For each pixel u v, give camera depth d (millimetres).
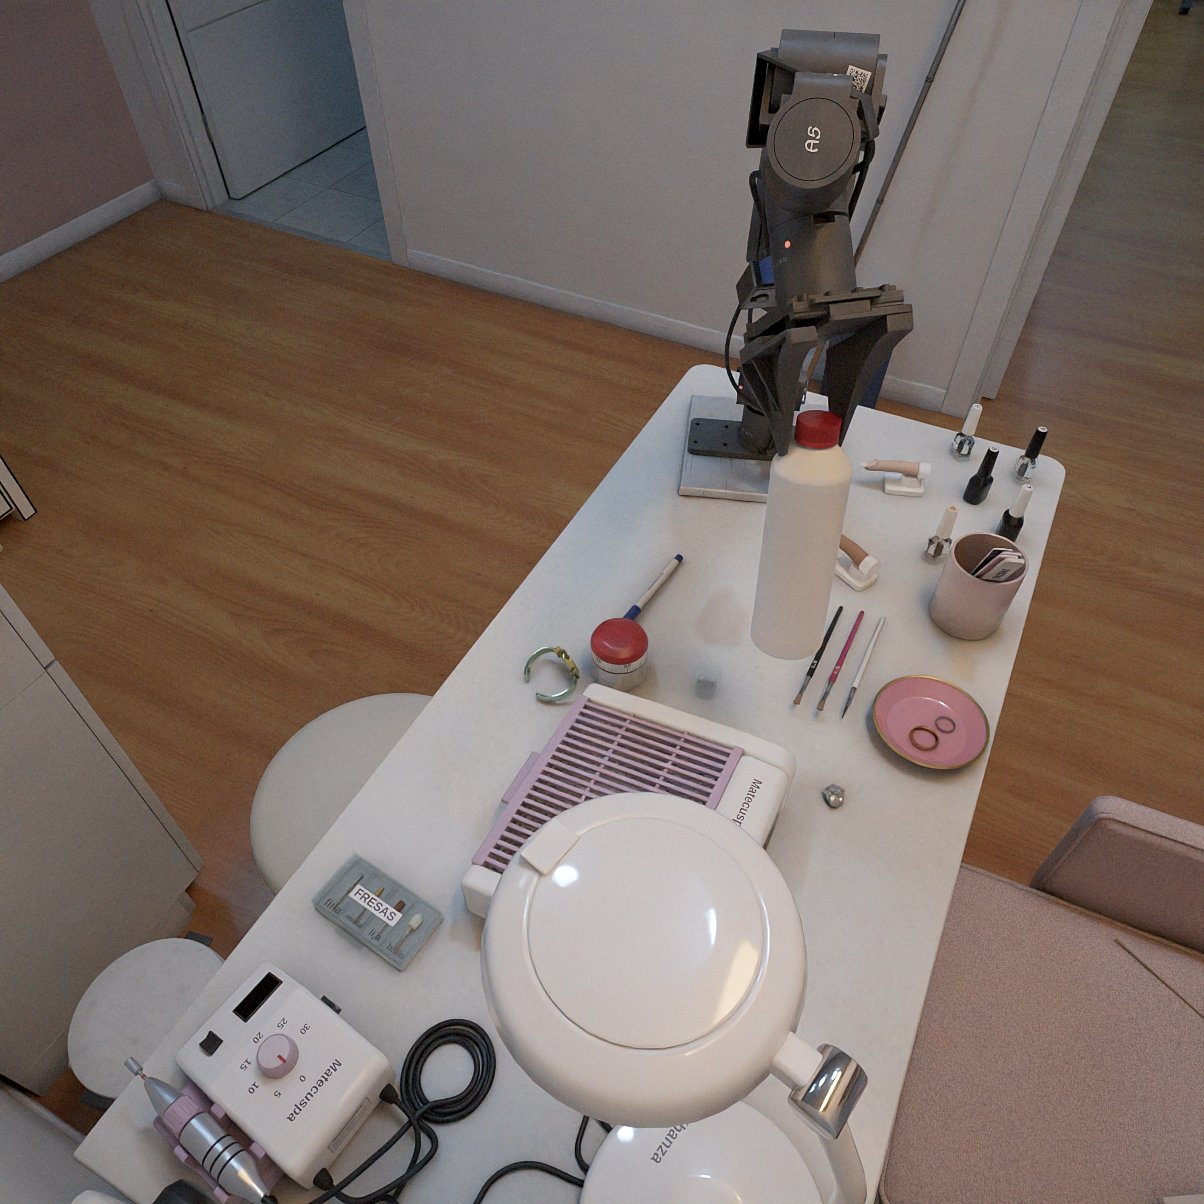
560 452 2457
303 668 1966
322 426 2537
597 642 951
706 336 2753
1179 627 2034
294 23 3418
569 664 969
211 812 1736
